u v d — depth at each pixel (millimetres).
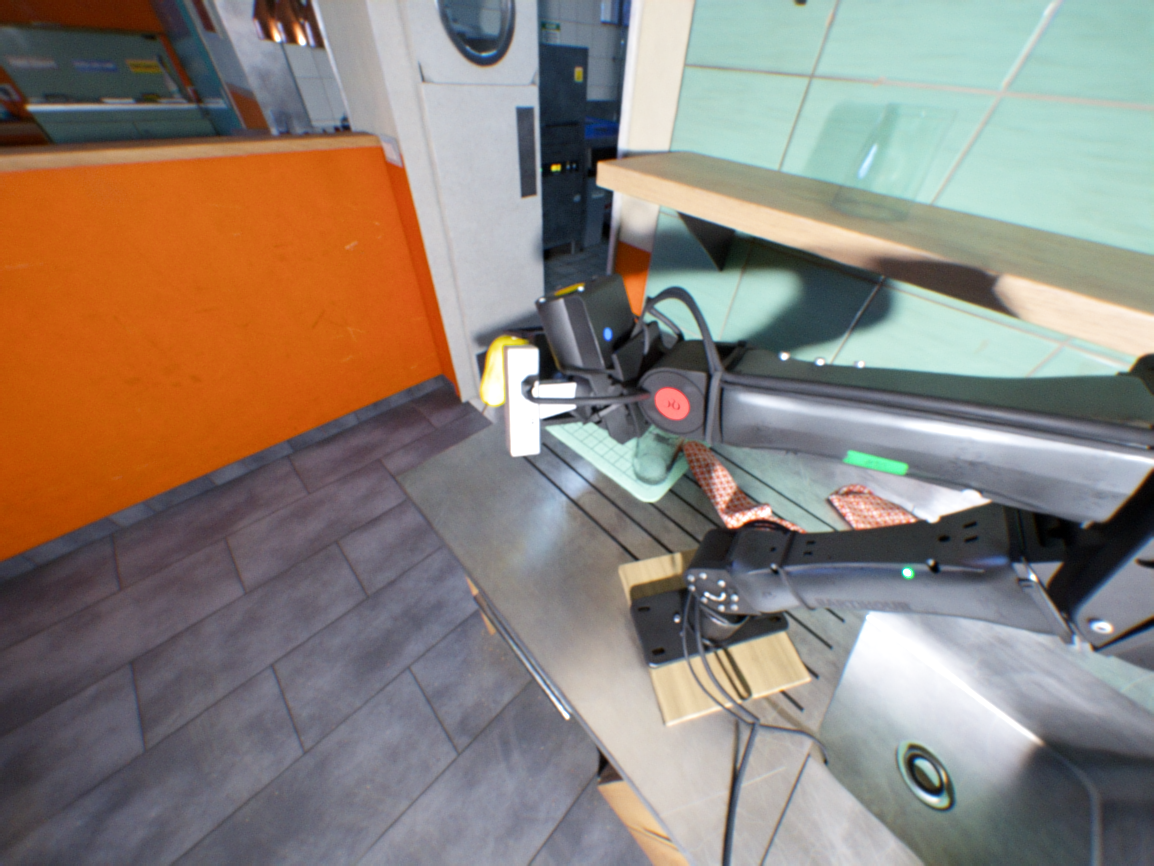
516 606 474
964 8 371
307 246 1382
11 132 2793
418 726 1079
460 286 1624
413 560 1423
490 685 1159
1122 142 345
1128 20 317
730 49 517
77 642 1168
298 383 1613
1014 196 405
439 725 1083
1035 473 167
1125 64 327
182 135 3075
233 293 1307
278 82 2127
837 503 606
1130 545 153
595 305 270
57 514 1290
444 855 909
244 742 1030
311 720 1073
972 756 533
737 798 357
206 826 917
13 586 1269
